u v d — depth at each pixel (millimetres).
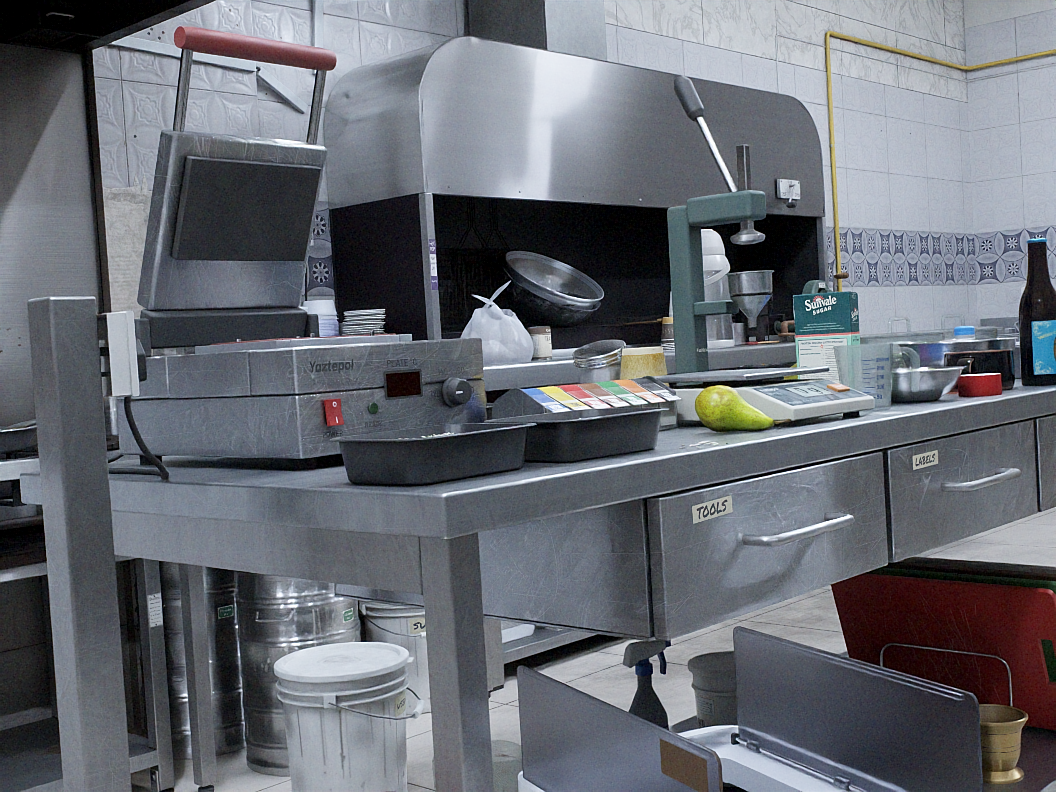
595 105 4386
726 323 4702
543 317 4424
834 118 6457
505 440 1273
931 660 2524
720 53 5738
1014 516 2000
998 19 7428
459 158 3912
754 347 4761
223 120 3794
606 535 1391
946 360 2210
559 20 4346
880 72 6808
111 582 1296
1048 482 2101
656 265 5340
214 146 1639
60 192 3458
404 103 3843
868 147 6705
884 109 6840
